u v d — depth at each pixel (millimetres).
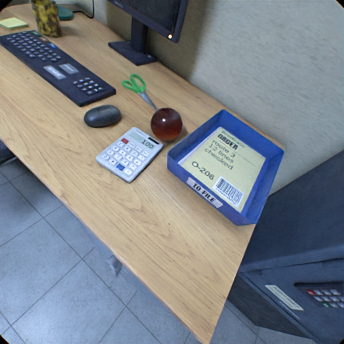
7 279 751
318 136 576
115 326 762
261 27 508
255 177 489
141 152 410
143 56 720
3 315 683
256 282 605
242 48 564
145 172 400
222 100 704
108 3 764
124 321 780
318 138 579
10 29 578
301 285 455
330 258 359
